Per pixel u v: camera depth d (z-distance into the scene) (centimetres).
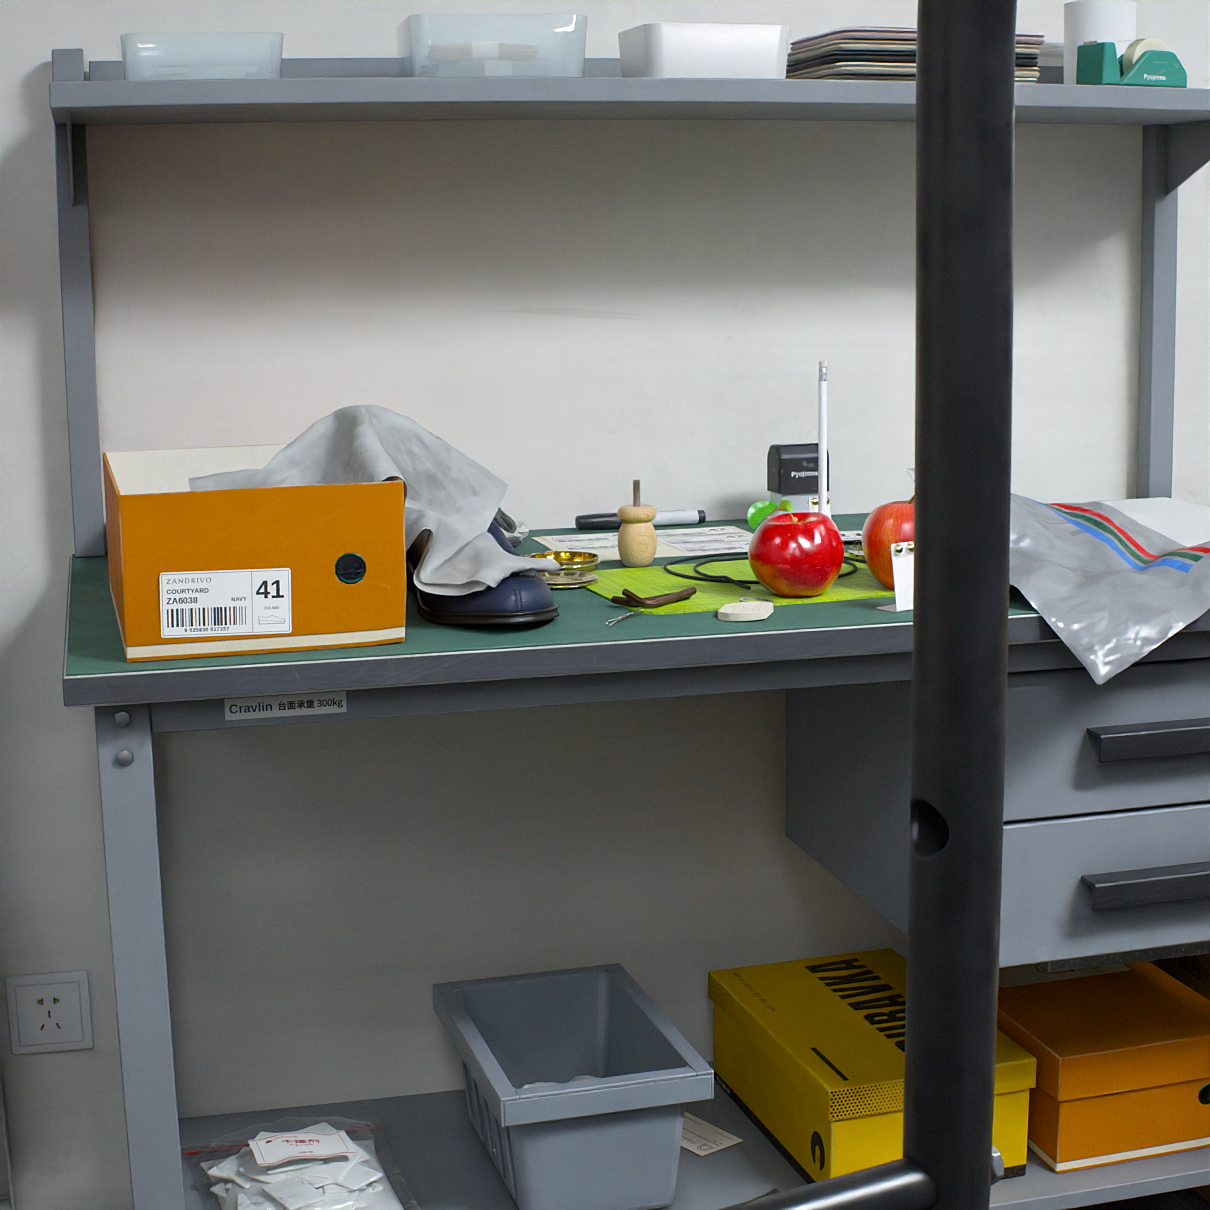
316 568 147.4
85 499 194.6
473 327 205.3
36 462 196.8
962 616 60.2
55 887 204.3
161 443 199.6
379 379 203.9
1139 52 196.4
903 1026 198.5
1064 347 221.8
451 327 204.8
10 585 198.2
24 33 189.7
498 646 149.0
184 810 206.3
